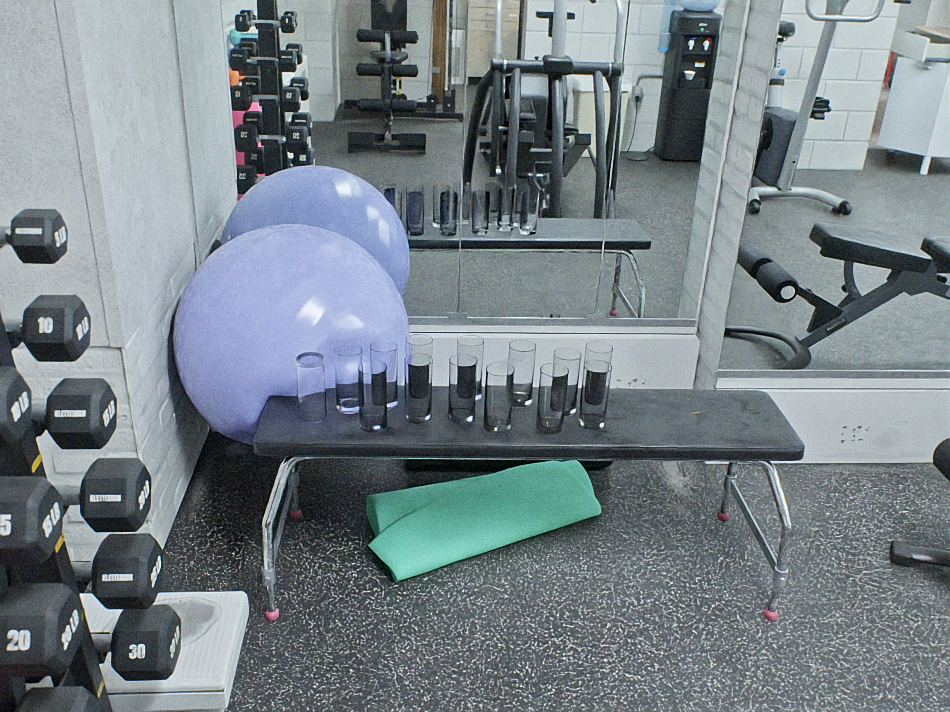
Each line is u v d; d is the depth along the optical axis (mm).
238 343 2068
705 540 2374
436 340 2685
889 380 2651
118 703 1727
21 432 1043
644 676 1932
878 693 1914
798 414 2655
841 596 2193
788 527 2002
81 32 1655
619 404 2123
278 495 1945
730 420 2072
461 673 1920
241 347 2067
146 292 2083
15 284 1842
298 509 2391
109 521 1364
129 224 1953
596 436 1984
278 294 2079
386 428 1980
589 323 2745
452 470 2631
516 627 2052
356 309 2141
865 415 2673
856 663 1991
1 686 1209
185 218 2446
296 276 2104
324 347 2099
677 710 1851
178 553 2243
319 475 2581
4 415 1002
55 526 1101
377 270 2273
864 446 2724
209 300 2115
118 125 1876
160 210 2198
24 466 1267
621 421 2050
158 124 2177
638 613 2110
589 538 2363
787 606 2152
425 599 2125
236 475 2564
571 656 1977
